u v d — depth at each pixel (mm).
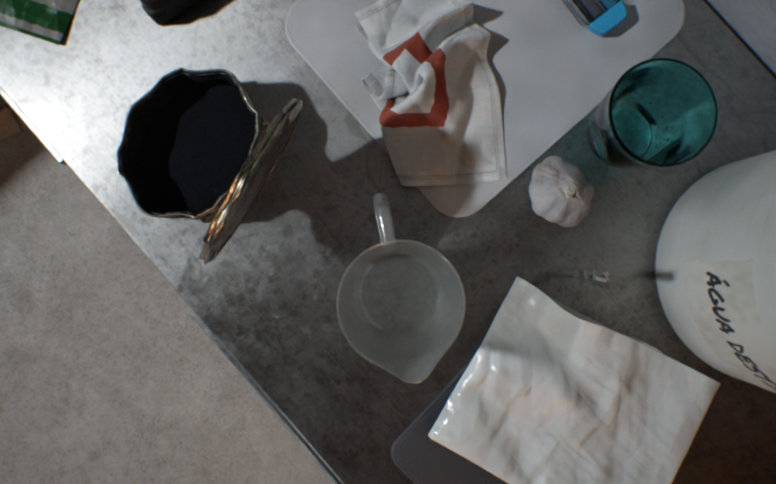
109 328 1466
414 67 574
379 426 588
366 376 590
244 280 594
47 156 1484
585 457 580
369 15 595
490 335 578
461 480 583
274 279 594
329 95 602
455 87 580
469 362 588
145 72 603
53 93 602
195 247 595
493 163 595
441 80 560
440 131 593
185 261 595
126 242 1475
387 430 588
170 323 1467
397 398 589
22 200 1479
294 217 597
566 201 554
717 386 584
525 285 587
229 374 1462
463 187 595
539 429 581
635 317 593
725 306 465
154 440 1455
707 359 559
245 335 592
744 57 604
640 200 598
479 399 578
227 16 605
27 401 1458
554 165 562
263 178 506
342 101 598
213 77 562
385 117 574
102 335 1465
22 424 1456
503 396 579
